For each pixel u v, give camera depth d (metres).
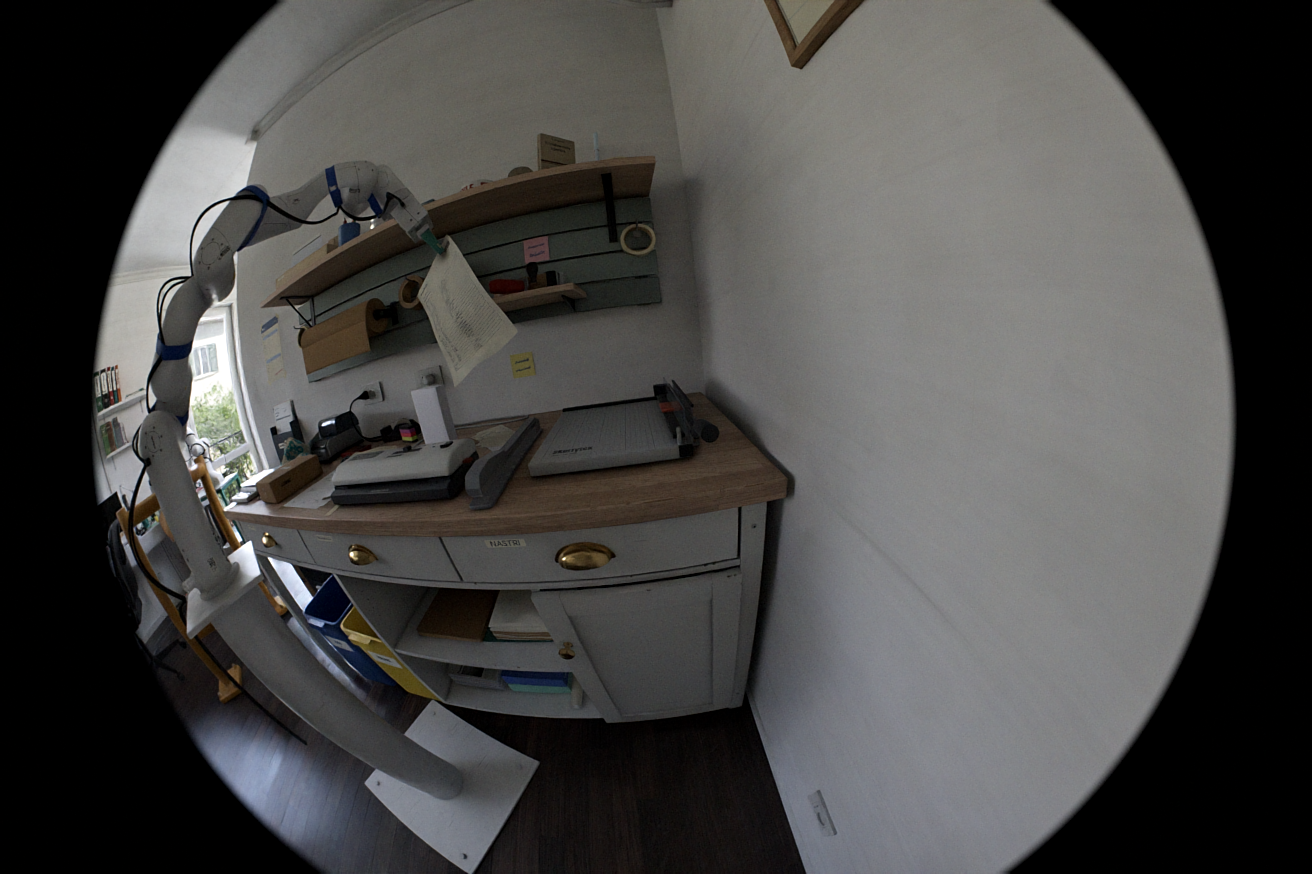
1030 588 0.094
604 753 0.621
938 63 0.065
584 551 0.476
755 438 0.628
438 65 0.514
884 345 0.242
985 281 0.124
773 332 0.475
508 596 0.757
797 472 0.457
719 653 0.596
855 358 0.289
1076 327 0.067
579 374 0.980
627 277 0.891
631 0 0.380
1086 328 0.060
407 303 0.756
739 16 0.223
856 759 0.224
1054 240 0.064
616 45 0.615
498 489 0.492
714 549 0.519
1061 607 0.065
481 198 0.612
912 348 0.208
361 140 0.563
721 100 0.414
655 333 0.969
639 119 0.743
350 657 0.626
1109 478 0.050
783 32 0.166
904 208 0.172
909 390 0.219
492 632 0.671
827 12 0.100
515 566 0.490
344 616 0.612
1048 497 0.093
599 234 0.835
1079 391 0.071
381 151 0.613
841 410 0.328
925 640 0.183
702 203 0.704
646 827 0.375
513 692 0.755
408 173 0.679
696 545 0.511
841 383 0.321
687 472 0.516
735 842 0.305
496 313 0.600
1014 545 0.115
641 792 0.491
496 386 0.958
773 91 0.264
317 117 0.409
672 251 0.898
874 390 0.267
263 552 0.426
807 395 0.402
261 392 0.771
